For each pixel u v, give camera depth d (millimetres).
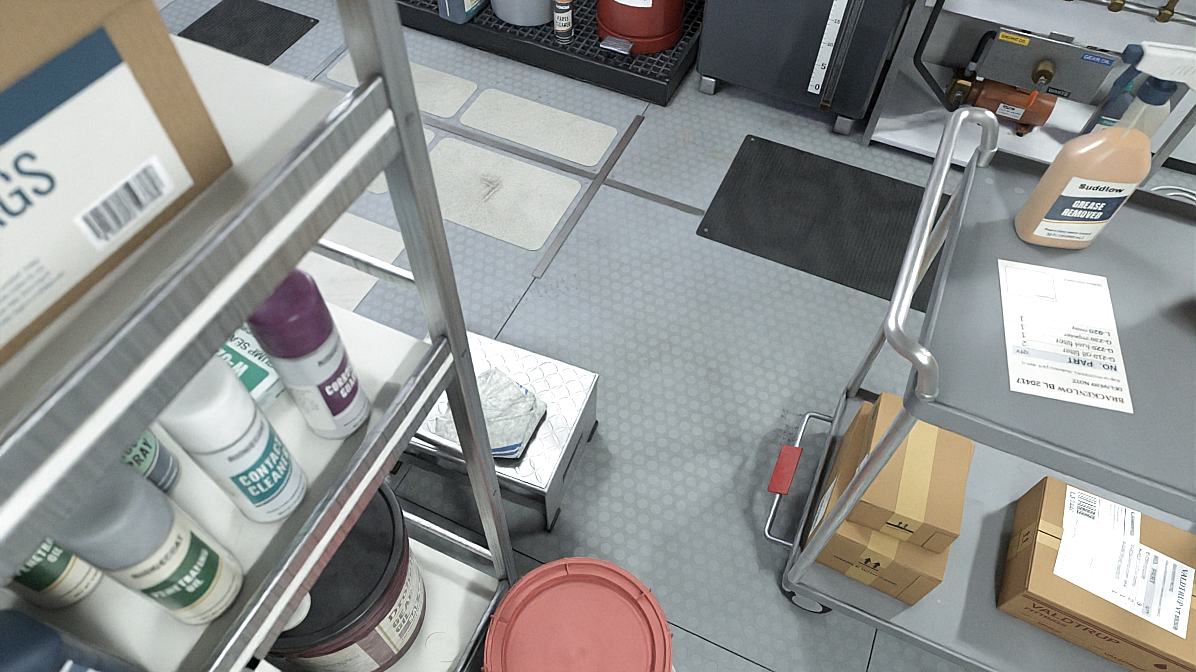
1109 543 1432
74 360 413
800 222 2249
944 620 1464
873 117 2358
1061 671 1418
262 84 593
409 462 1729
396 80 570
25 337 448
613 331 2015
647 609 1353
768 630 1591
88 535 522
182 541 596
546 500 1560
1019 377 956
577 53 2546
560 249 2173
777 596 1631
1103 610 1363
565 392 1644
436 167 2348
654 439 1836
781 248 2188
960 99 2385
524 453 1560
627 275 2124
